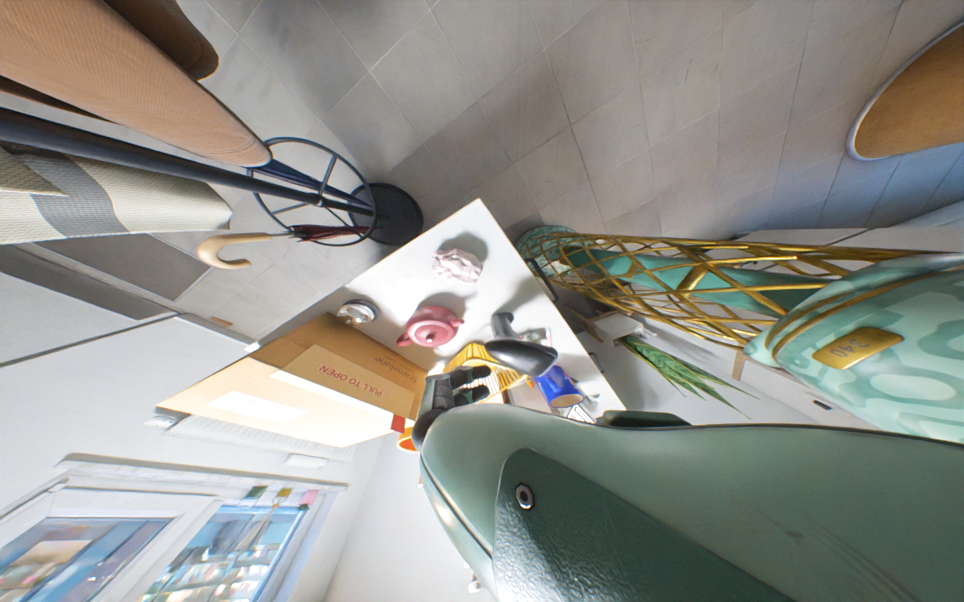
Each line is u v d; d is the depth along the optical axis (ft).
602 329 3.574
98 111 0.566
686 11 2.125
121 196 0.770
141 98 0.562
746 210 3.553
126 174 0.775
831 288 0.698
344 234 2.119
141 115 0.602
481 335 1.275
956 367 0.452
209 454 3.171
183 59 0.627
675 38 2.238
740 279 1.211
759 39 2.286
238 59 2.122
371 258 3.635
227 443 3.229
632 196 3.269
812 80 2.536
